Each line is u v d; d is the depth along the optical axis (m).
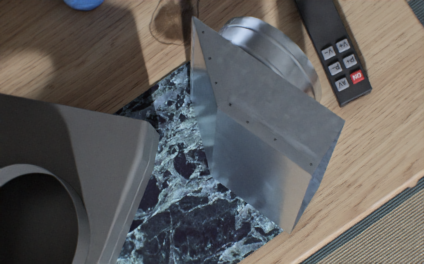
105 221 0.895
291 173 0.798
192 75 0.934
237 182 0.909
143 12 1.033
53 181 0.995
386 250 1.342
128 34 1.029
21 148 0.928
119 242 0.938
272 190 0.860
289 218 0.887
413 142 0.946
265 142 0.785
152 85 1.009
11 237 0.987
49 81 1.031
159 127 0.993
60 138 0.924
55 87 1.027
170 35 1.020
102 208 0.898
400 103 0.959
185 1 1.027
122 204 0.899
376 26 0.984
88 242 0.888
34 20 1.053
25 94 1.031
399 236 1.344
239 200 0.959
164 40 1.020
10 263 0.979
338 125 0.797
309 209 0.946
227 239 0.950
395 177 0.940
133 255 0.962
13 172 0.904
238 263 0.944
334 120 0.799
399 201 1.357
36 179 0.999
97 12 1.042
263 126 0.791
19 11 1.059
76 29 1.041
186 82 1.001
